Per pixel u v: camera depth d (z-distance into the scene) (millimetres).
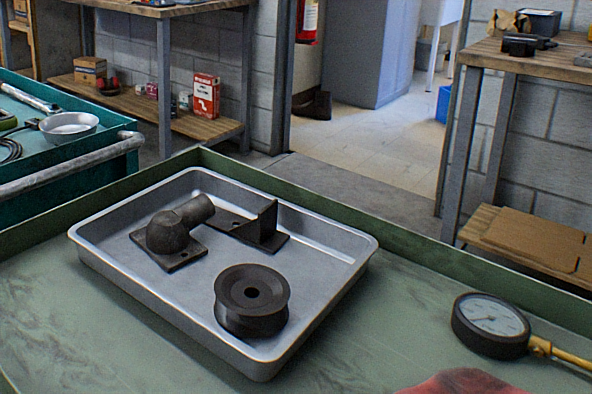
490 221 1837
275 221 654
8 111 1035
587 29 1704
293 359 472
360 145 2937
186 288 561
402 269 599
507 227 1764
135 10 2215
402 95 3835
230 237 654
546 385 447
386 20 3327
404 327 512
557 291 508
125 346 486
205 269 592
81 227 613
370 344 490
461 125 1487
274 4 2562
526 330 475
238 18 2744
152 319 520
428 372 460
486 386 433
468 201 2093
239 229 644
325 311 511
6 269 594
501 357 469
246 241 640
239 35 2763
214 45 2908
